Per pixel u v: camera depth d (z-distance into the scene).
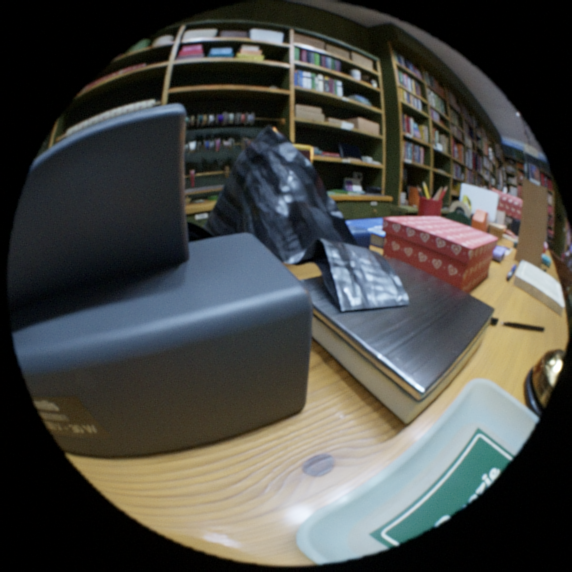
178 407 0.088
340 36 1.312
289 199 0.243
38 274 0.064
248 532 0.057
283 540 0.053
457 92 1.923
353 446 0.109
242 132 1.478
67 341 0.058
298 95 1.451
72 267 0.079
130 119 0.058
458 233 0.279
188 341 0.079
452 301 0.176
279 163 0.254
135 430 0.080
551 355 0.081
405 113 2.049
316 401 0.143
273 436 0.118
